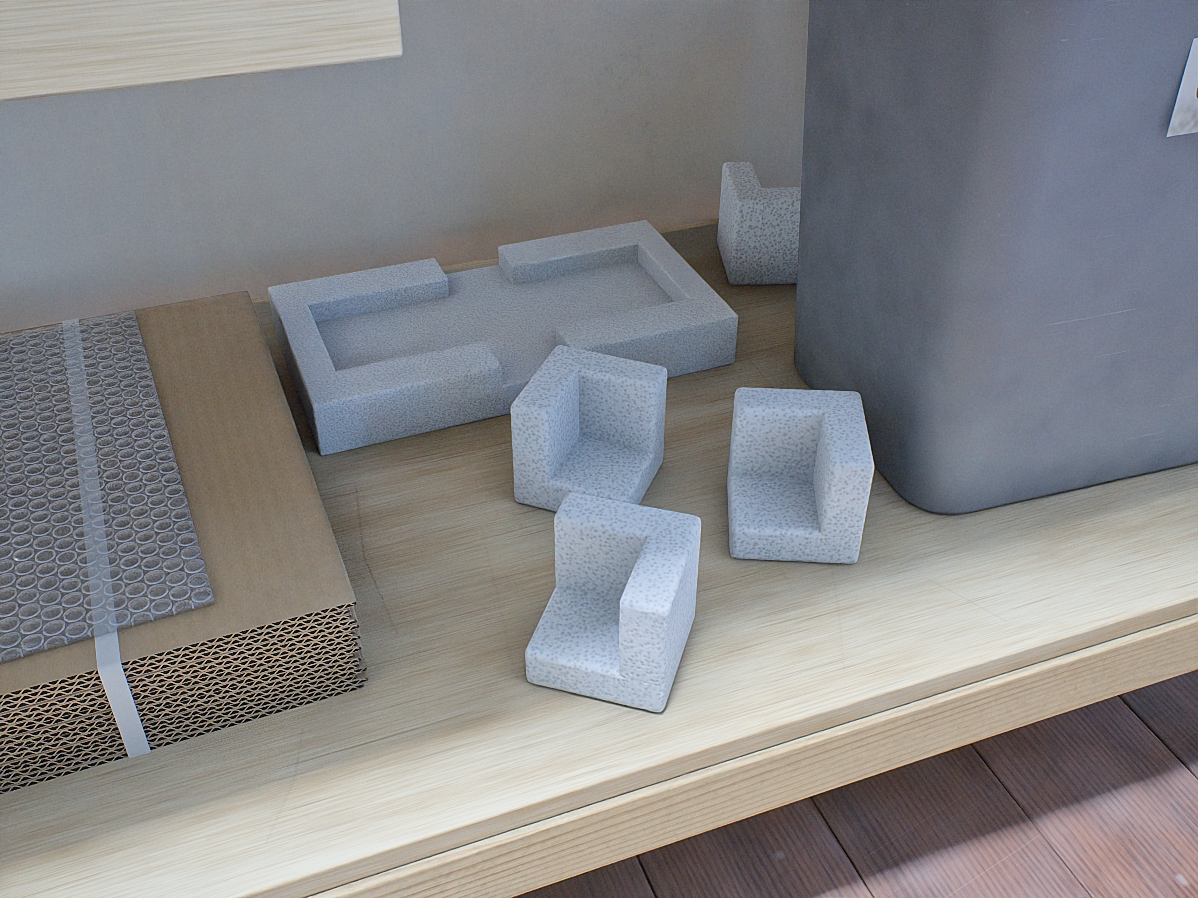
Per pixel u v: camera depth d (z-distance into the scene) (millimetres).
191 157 918
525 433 709
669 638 586
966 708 658
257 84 905
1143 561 709
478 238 1046
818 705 620
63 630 573
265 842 554
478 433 806
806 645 653
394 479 766
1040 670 664
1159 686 897
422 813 566
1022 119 568
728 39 1025
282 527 633
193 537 627
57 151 881
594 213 1074
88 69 313
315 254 999
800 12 1035
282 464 676
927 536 726
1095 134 580
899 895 758
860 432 682
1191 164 613
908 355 698
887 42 643
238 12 319
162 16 313
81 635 571
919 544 720
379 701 620
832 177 739
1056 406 699
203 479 665
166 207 933
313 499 652
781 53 1051
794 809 808
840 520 682
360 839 555
